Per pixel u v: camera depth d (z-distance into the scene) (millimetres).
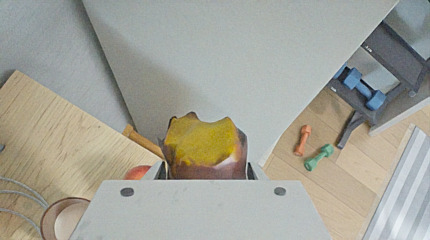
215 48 366
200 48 381
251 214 112
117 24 426
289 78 349
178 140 176
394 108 1446
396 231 1649
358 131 1593
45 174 387
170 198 116
